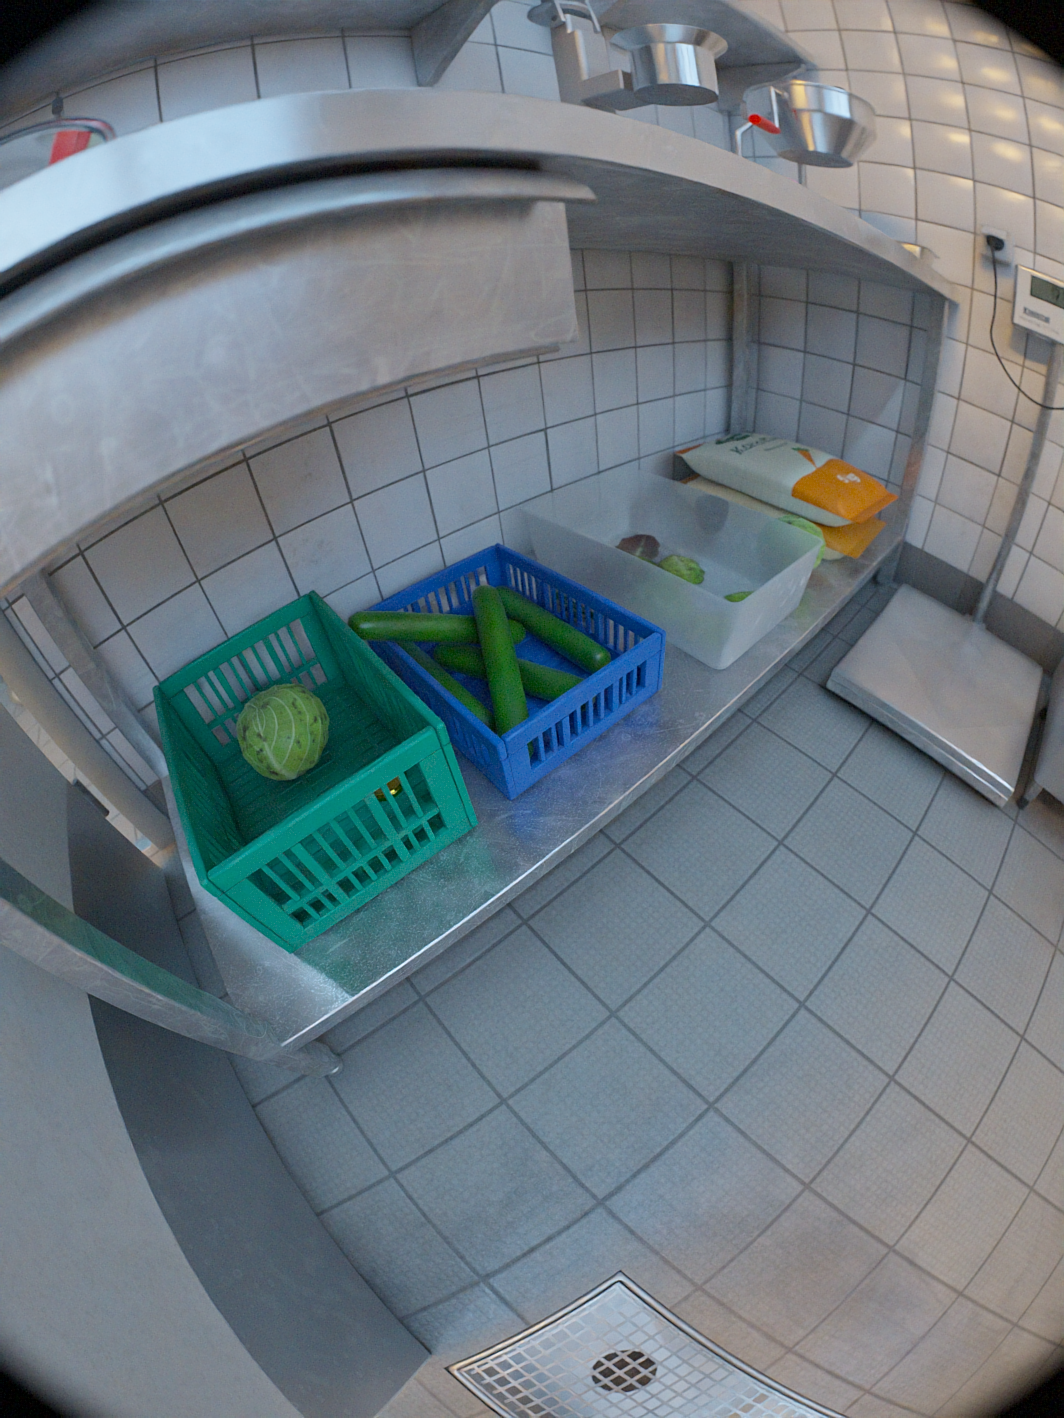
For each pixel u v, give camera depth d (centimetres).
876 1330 21.4
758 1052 58.4
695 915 74.7
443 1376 26.9
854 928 68.0
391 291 19.0
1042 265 39.5
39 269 8.2
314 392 20.1
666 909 76.1
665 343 106.6
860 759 89.7
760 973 66.5
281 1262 30.7
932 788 82.2
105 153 5.5
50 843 50.5
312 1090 59.8
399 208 16.1
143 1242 18.8
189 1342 11.6
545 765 69.5
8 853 39.3
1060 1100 35.4
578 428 107.0
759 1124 51.1
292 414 20.0
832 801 84.6
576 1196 47.9
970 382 75.5
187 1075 48.0
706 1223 42.4
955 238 52.6
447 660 83.1
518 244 20.7
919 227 57.5
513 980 71.1
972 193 39.8
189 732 70.9
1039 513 78.2
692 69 23.7
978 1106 41.9
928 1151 40.4
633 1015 65.4
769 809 85.6
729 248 64.3
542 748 67.3
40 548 14.9
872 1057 53.5
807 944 68.1
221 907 61.1
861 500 94.3
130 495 17.0
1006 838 71.1
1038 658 95.7
